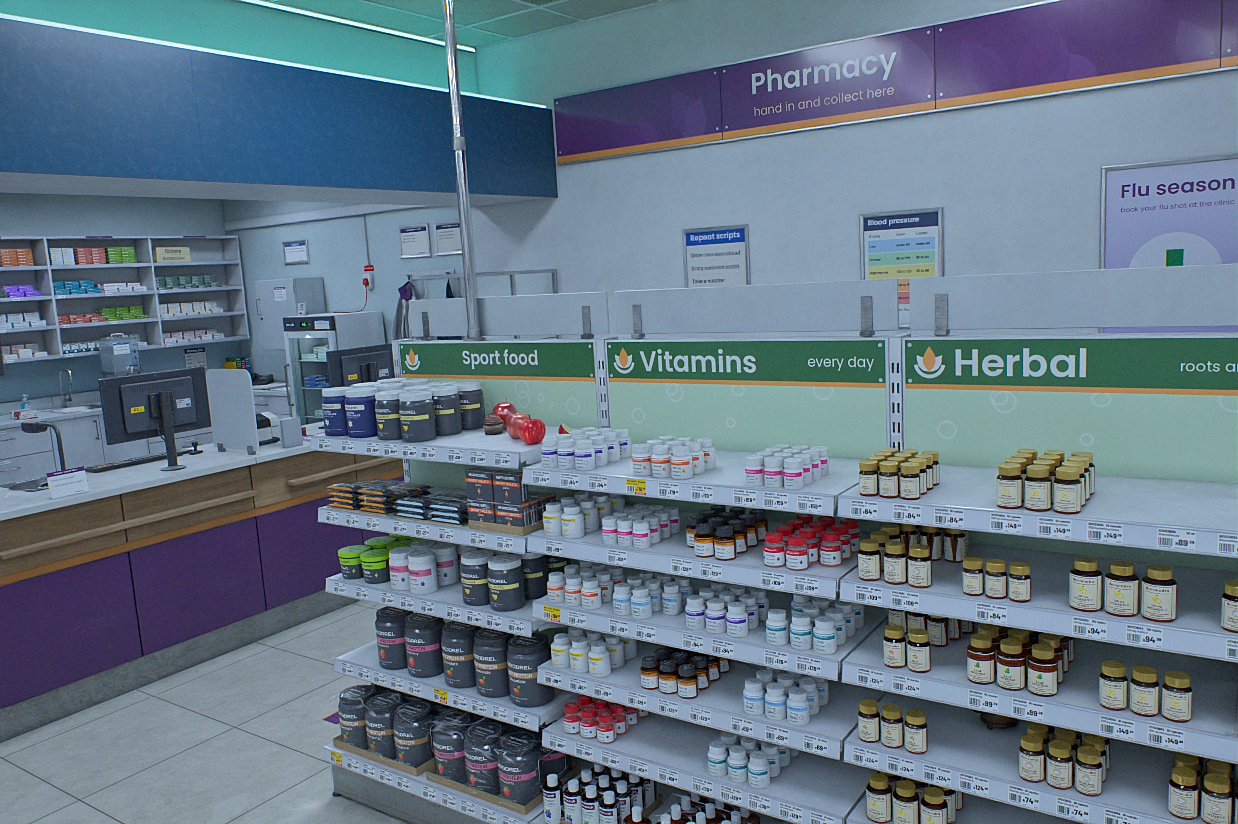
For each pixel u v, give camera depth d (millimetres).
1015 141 4788
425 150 5463
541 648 2746
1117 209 4572
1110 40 4469
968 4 4814
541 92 6409
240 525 4584
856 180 5279
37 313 7247
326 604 5035
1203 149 4345
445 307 3297
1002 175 4847
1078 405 2131
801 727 2231
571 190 6393
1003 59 4743
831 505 2077
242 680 4235
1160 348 2022
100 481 4190
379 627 3066
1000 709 1932
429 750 2993
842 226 5365
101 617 4056
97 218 7717
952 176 4986
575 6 5783
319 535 4965
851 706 2321
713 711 2345
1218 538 1669
